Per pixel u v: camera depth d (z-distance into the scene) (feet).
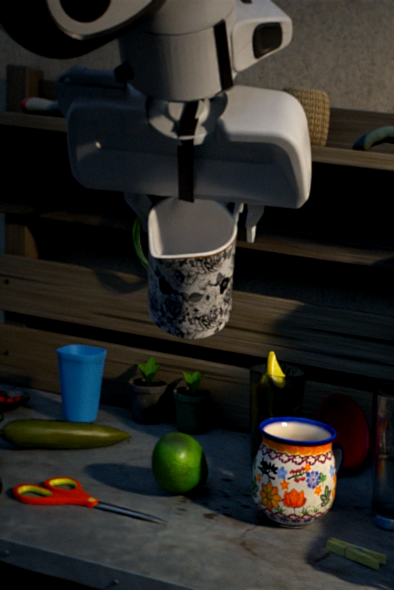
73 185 4.096
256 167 2.041
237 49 1.836
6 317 4.406
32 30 1.459
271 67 4.002
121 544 2.703
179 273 2.123
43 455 3.419
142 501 3.076
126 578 2.537
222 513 3.058
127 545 2.700
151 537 2.784
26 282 4.268
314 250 3.810
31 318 4.433
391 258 3.717
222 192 2.103
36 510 2.881
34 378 4.356
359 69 3.887
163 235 2.275
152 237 2.103
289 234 3.830
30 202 4.180
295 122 1.990
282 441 2.871
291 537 2.923
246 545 2.814
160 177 2.080
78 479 3.213
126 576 2.536
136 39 1.728
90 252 4.450
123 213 4.047
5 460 3.312
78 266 4.176
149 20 1.682
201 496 3.196
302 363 3.922
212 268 2.140
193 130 1.943
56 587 2.785
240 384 4.031
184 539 2.799
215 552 2.731
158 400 4.007
